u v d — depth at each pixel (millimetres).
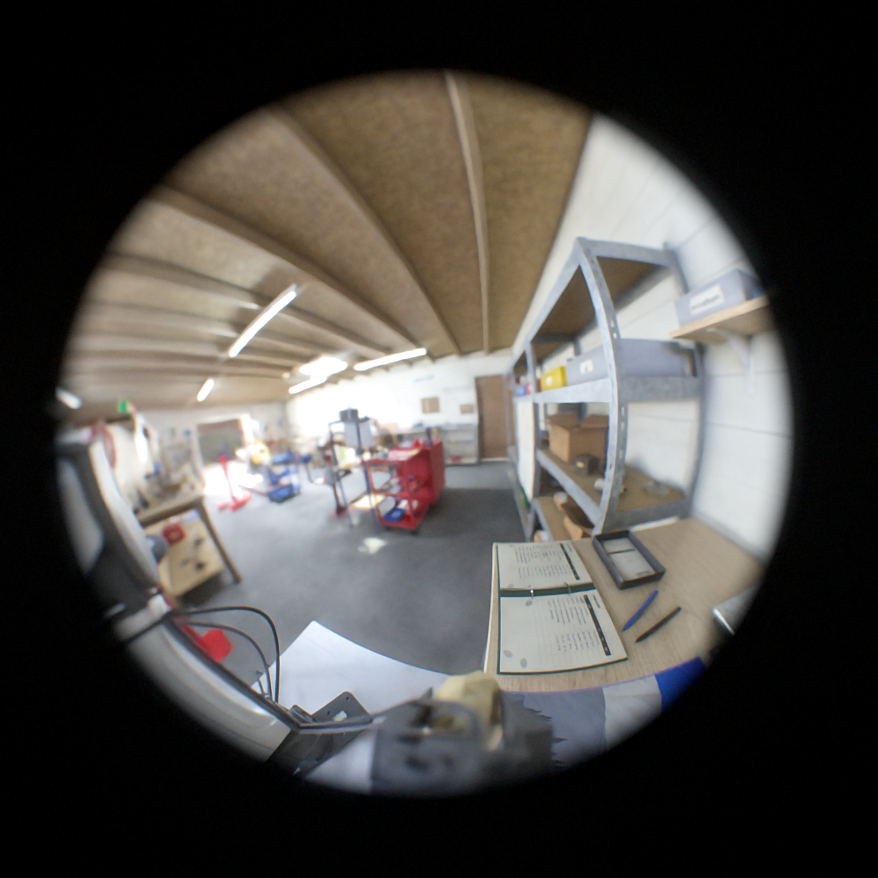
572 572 275
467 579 1131
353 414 1767
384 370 4244
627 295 411
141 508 433
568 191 358
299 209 460
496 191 481
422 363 4160
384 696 124
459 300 1751
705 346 161
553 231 682
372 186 446
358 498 2156
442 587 1088
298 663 155
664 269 193
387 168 356
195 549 899
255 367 2315
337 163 279
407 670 174
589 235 448
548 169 274
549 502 1115
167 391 1630
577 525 645
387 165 340
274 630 123
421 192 516
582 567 277
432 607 923
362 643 658
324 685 127
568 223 534
